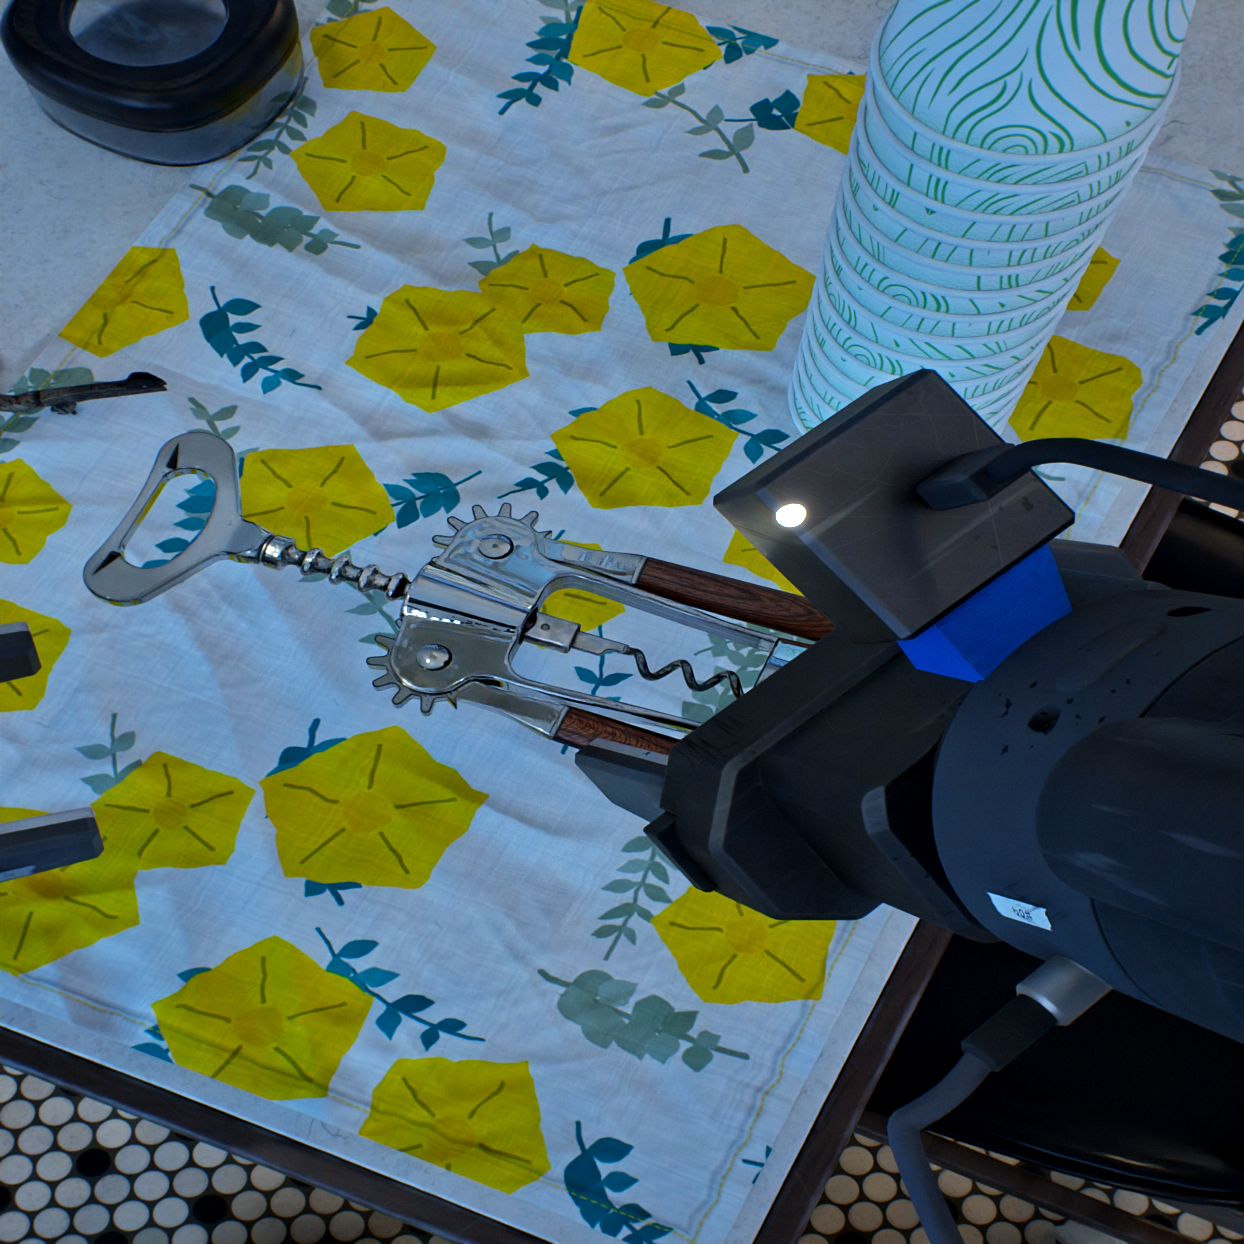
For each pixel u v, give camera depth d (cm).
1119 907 30.1
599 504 75.0
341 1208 134.2
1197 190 81.9
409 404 76.7
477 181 81.2
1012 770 34.5
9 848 45.2
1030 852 34.1
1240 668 32.3
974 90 52.8
